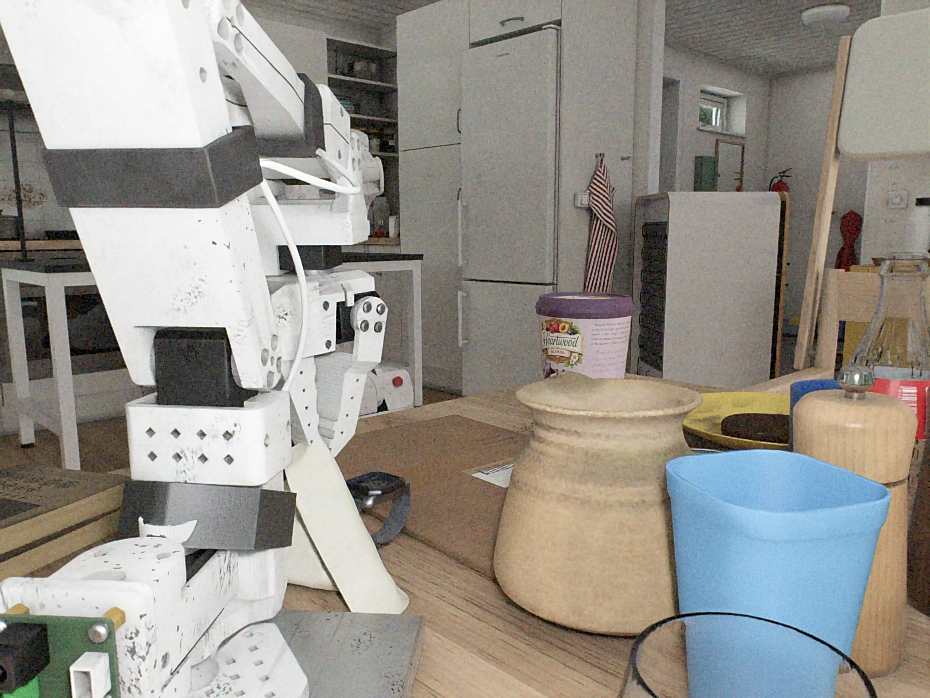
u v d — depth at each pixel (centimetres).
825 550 23.9
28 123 383.8
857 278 110.1
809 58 614.6
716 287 333.8
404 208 437.5
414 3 463.1
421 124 418.2
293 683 26.4
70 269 270.2
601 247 367.6
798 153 671.4
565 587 32.7
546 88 342.3
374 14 485.9
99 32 20.9
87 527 44.5
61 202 23.9
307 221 37.1
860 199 638.4
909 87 106.6
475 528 46.4
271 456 27.6
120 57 21.2
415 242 433.7
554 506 33.5
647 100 378.4
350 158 36.5
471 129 380.2
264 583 28.9
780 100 677.6
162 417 27.0
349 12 481.3
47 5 20.7
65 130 22.7
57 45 21.3
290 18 478.1
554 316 82.7
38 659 18.9
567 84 345.8
